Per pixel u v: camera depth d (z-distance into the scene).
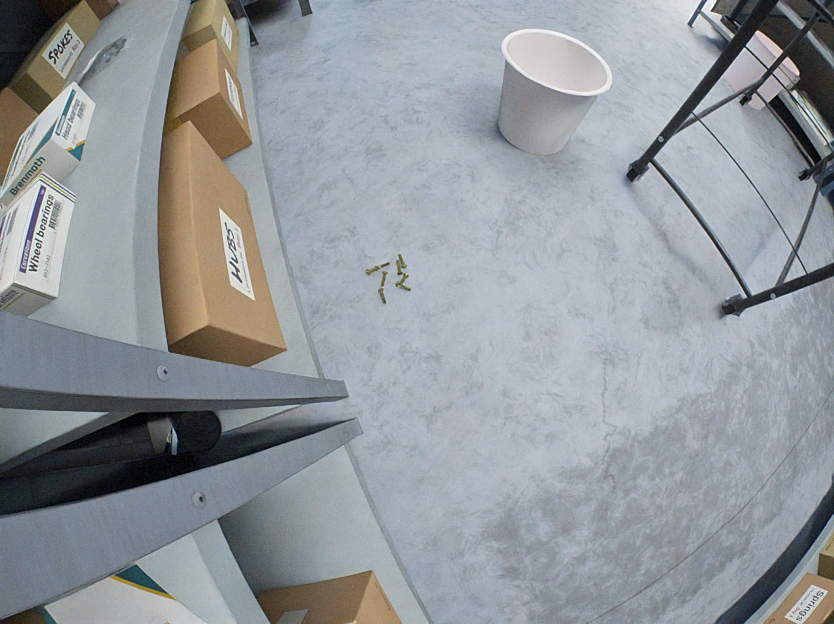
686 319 0.726
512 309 0.734
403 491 0.647
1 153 0.158
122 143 0.207
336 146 0.842
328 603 0.382
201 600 0.128
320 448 0.409
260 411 0.540
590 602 0.567
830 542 0.378
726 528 0.585
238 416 0.537
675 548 0.587
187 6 0.320
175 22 0.279
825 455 0.599
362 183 0.811
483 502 0.640
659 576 0.570
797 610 0.295
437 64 0.925
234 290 0.433
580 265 0.758
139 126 0.211
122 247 0.181
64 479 0.284
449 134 0.847
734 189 0.832
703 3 0.940
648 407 0.678
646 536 0.602
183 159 0.388
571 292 0.743
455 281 0.749
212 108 0.526
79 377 0.106
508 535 0.620
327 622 0.327
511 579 0.594
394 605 0.458
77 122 0.199
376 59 0.936
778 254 0.777
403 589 0.467
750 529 0.574
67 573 0.052
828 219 0.835
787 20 0.669
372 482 0.651
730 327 0.720
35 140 0.163
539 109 0.661
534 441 0.668
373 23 1.000
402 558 0.610
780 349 0.700
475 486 0.648
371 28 0.991
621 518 0.619
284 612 0.366
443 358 0.711
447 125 0.855
